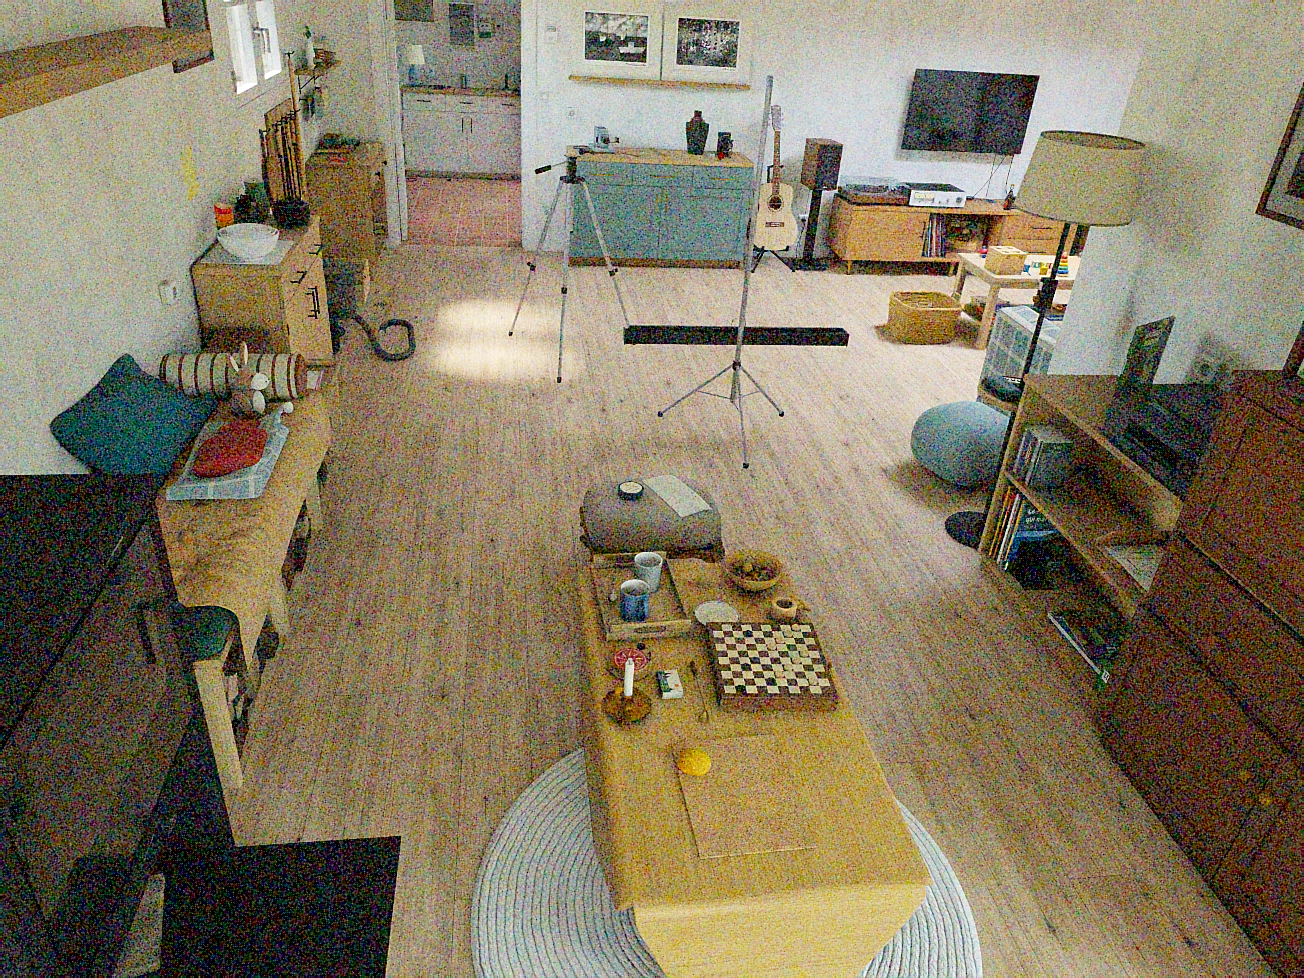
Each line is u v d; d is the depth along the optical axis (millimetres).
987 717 2839
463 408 4524
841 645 3101
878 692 2908
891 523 3818
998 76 6752
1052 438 3192
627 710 2253
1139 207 3144
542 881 2228
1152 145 3077
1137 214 3154
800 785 2081
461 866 2262
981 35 6689
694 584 2738
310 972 2004
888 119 6895
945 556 3623
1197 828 2331
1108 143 3158
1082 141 3196
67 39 2667
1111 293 3295
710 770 2098
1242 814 2179
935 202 6779
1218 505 2273
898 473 4210
